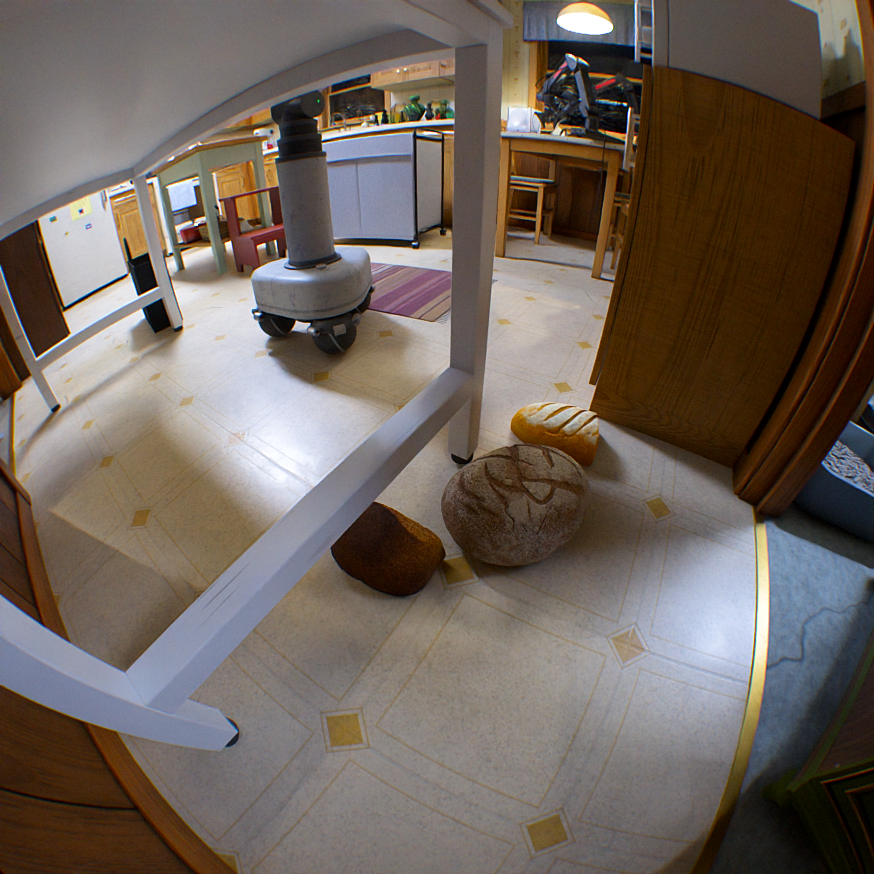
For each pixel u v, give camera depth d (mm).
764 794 187
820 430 436
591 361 1069
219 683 387
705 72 313
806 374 440
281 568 326
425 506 658
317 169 815
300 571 357
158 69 214
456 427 681
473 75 303
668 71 339
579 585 530
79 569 476
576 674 419
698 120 372
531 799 287
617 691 391
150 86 254
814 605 411
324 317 968
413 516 640
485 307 533
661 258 572
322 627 477
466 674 430
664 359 684
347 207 2104
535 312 1350
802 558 498
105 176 726
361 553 512
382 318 1288
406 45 303
